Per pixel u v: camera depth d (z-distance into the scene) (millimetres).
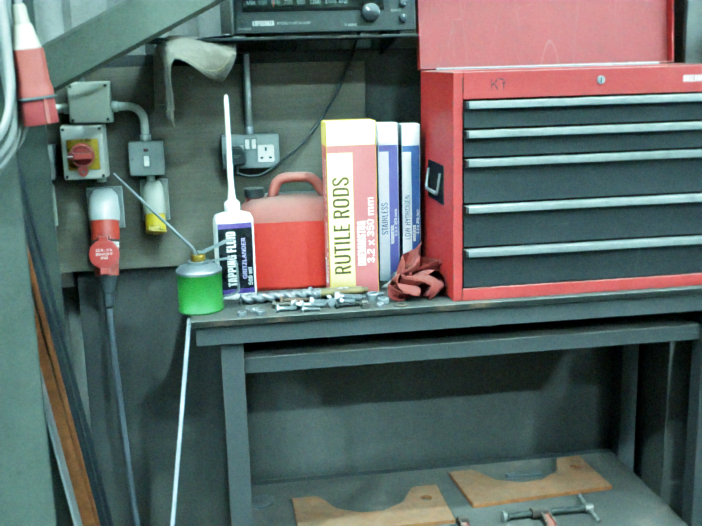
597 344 2137
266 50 2390
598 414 2725
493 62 2269
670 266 2100
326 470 2627
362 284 2116
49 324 2067
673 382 2560
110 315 2286
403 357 2068
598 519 2293
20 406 1881
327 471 2628
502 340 2097
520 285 2050
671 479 2626
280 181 2169
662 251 2088
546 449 2724
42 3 2318
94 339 2440
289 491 2519
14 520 1932
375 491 2506
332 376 2568
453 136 1952
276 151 2340
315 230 2148
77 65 2014
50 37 2339
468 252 1993
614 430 2690
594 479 2516
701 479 2245
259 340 1973
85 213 2346
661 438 2614
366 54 2389
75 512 1993
